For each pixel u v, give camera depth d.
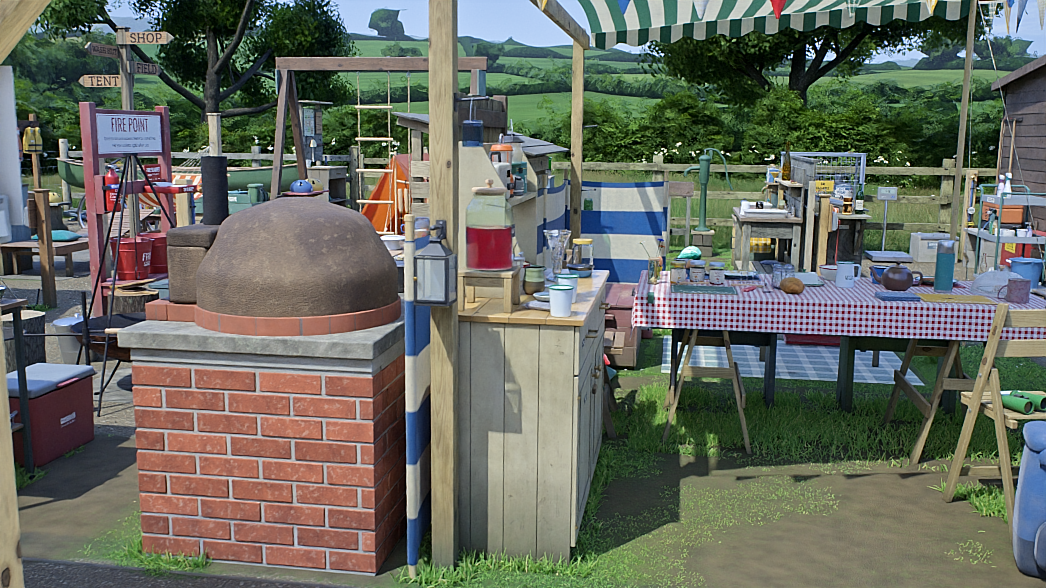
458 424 3.198
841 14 6.004
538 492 3.191
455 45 2.902
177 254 3.220
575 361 3.097
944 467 4.225
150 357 3.134
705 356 6.277
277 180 8.911
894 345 5.052
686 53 26.192
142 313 5.710
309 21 26.329
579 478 3.232
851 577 3.163
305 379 3.059
